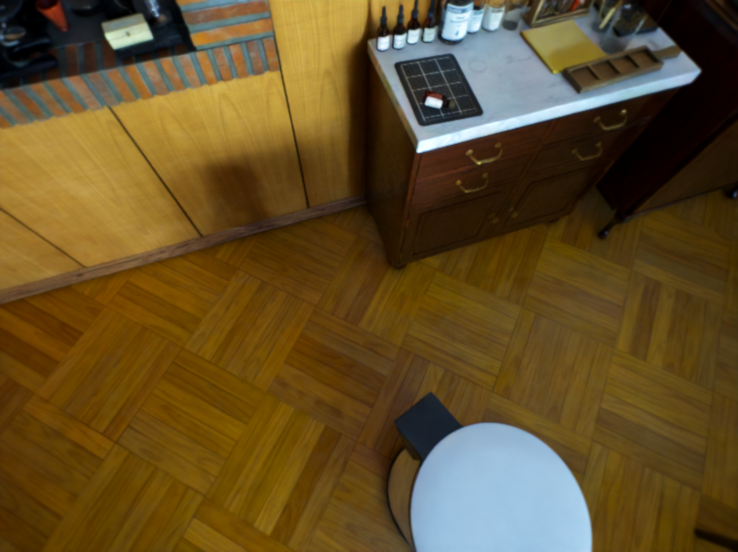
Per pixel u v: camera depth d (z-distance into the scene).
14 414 1.466
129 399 1.496
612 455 1.448
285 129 1.354
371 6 1.077
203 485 1.382
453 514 0.757
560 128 1.157
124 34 0.947
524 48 1.133
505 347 1.608
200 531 1.326
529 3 1.232
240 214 1.678
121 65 0.986
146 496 1.365
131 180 1.331
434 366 1.570
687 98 1.278
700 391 1.550
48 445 1.425
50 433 1.441
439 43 1.135
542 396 1.530
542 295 1.706
